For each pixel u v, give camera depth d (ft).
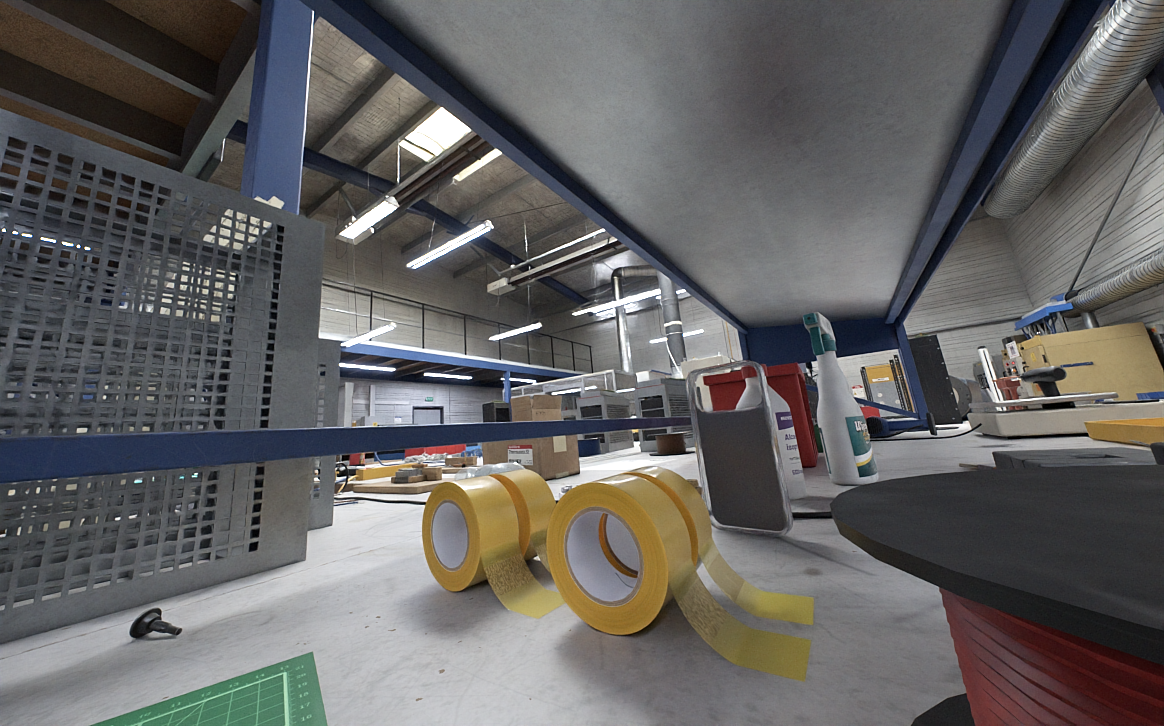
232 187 26.594
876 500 0.399
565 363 48.985
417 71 1.616
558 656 0.637
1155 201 15.682
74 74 6.482
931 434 4.326
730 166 2.345
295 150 4.011
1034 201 23.651
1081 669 0.221
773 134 2.060
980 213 28.758
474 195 30.198
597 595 0.723
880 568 0.880
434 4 1.436
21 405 0.952
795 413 2.731
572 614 0.782
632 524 0.695
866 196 2.625
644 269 37.378
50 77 6.372
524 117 1.994
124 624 0.924
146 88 6.822
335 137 22.515
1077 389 18.026
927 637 0.604
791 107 1.872
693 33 1.517
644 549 0.677
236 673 0.668
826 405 1.984
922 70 1.648
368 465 9.847
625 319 36.347
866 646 0.594
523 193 30.132
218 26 5.951
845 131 2.022
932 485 0.450
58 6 5.126
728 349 37.851
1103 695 0.211
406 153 25.795
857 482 1.851
